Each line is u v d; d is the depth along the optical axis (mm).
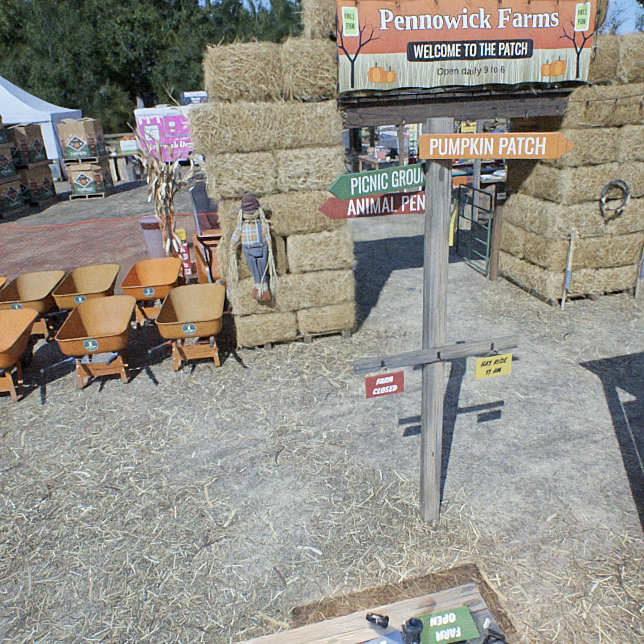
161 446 4289
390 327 6186
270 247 5245
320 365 5410
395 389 2894
